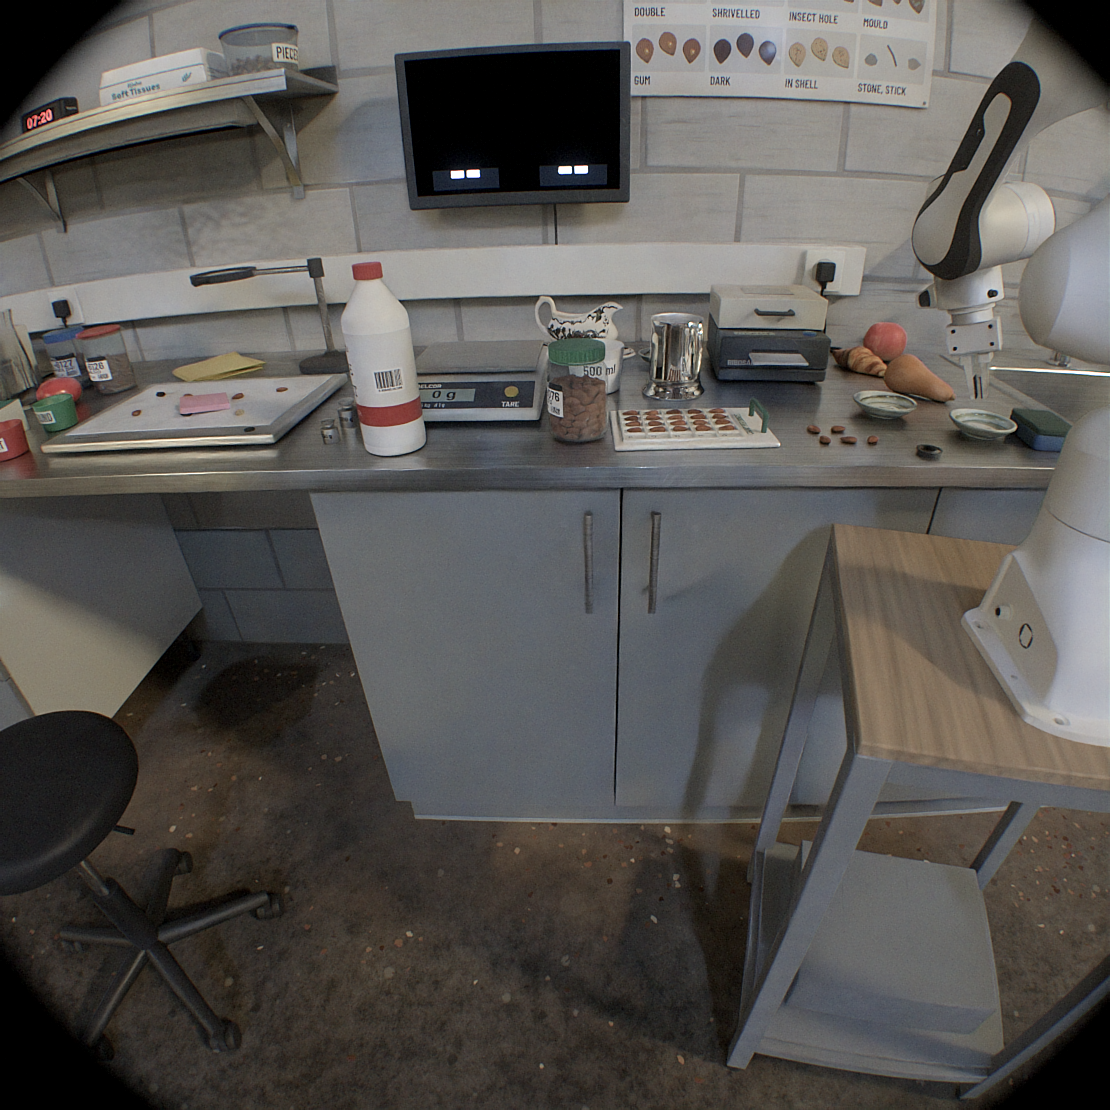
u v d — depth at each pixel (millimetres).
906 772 490
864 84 1091
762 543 885
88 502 1360
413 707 1084
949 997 781
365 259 1260
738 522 868
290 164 1174
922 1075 780
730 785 1170
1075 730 468
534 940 1125
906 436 860
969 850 1233
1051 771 447
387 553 915
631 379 1123
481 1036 976
